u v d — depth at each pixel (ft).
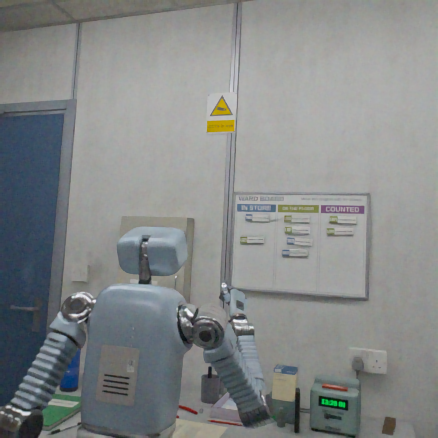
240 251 6.703
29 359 7.632
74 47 8.037
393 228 6.140
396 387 5.928
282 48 6.880
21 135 8.170
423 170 6.101
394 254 6.102
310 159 6.577
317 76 6.672
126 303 3.854
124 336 3.780
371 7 6.538
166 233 4.205
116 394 3.694
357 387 5.475
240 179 6.866
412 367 5.895
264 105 6.872
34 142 8.067
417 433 5.800
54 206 7.798
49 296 7.641
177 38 7.443
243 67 7.039
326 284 6.284
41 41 8.287
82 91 7.901
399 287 6.041
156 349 3.711
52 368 3.891
